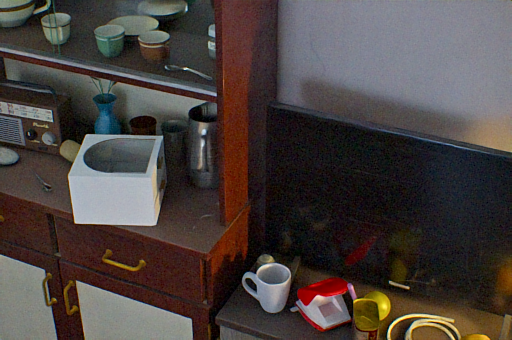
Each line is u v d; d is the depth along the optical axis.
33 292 2.268
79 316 2.231
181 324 2.055
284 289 1.927
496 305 1.876
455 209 1.799
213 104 2.112
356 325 1.818
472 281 1.873
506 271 1.819
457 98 1.884
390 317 1.958
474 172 1.734
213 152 2.055
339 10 1.906
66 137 2.244
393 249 1.927
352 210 1.924
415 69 1.895
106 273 2.106
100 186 1.914
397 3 1.835
